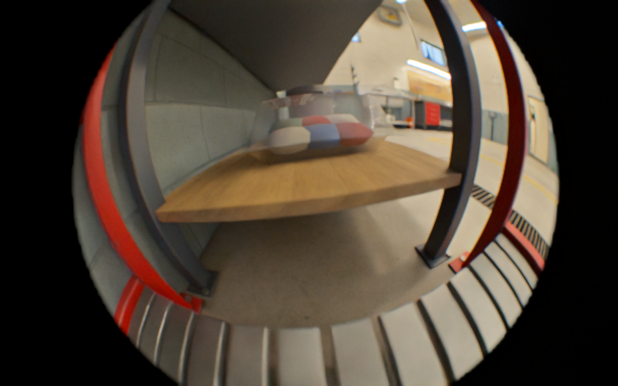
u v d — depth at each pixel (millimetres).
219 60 412
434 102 2940
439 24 80
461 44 71
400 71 3191
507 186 90
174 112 242
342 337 74
